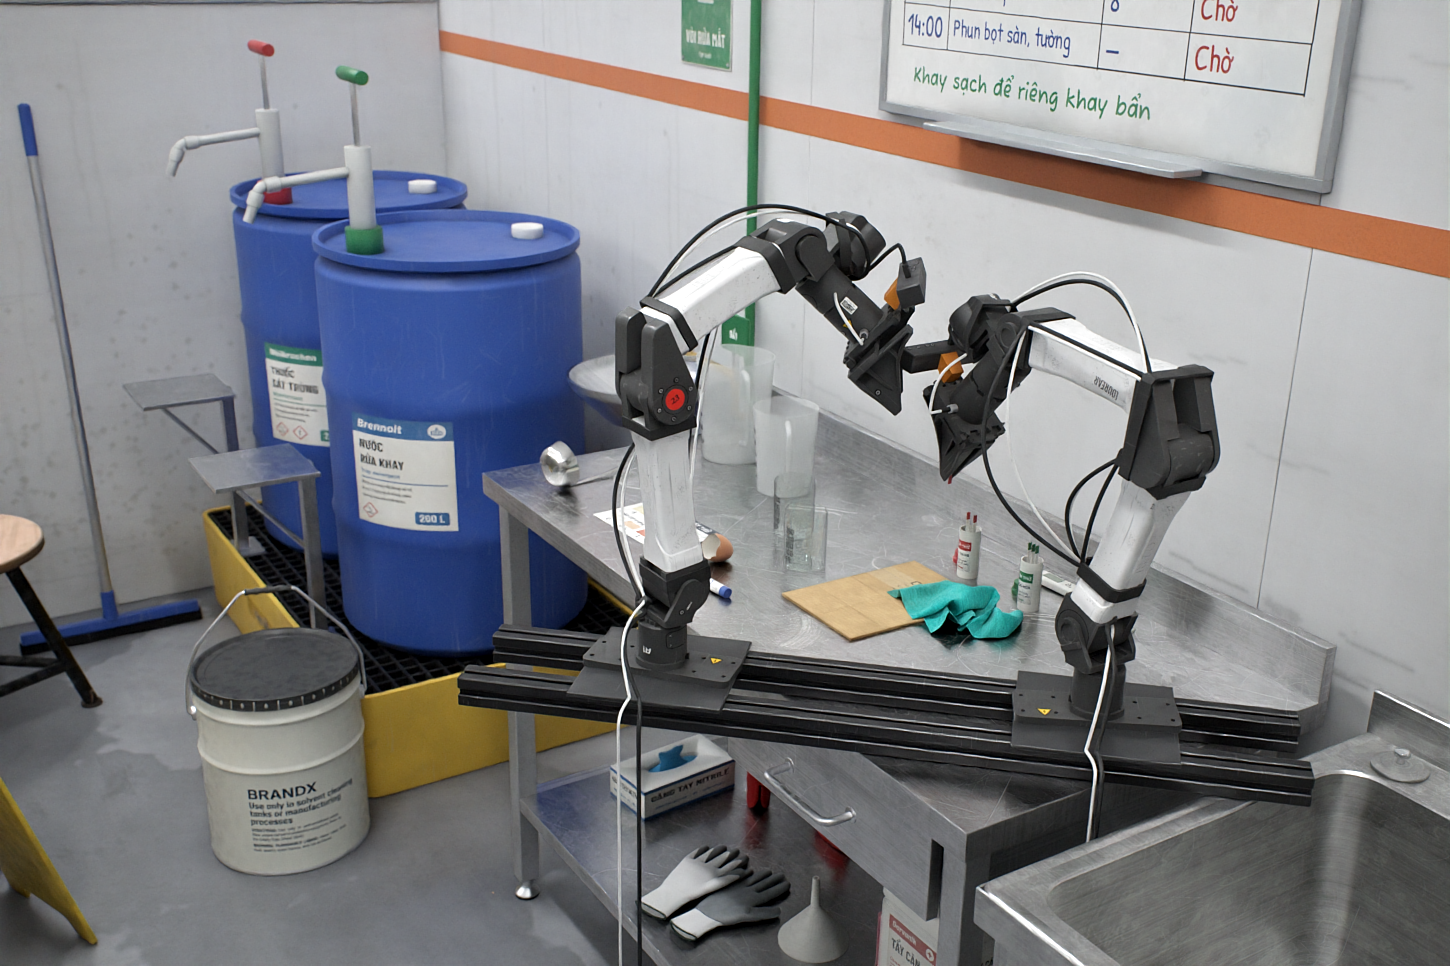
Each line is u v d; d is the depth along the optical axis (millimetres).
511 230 3585
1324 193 1976
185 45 3967
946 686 1976
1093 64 2248
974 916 1654
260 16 4043
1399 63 1856
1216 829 1785
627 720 1941
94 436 4147
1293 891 1910
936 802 1792
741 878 2738
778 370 3142
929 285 2681
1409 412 1927
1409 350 1912
